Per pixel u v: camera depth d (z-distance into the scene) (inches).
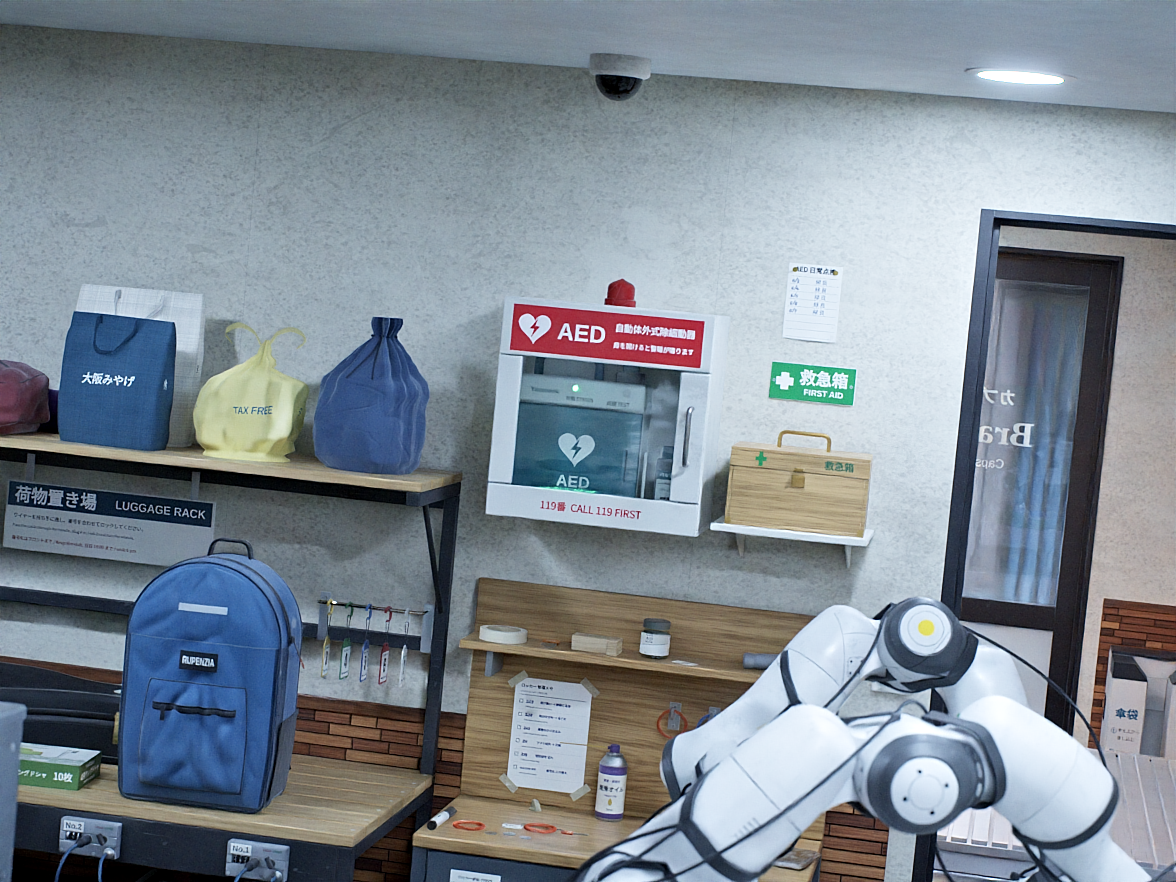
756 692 126.52
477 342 177.04
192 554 179.53
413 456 169.87
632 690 175.10
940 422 171.13
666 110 173.61
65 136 182.11
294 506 180.26
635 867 96.48
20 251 183.24
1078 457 303.14
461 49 169.18
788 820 95.00
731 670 169.63
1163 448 296.79
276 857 155.94
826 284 172.04
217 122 179.85
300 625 163.70
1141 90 154.35
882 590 172.49
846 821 173.53
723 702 173.91
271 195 179.37
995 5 120.19
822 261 172.09
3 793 95.21
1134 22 121.74
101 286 176.40
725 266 173.39
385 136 177.53
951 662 124.91
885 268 171.30
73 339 171.55
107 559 180.84
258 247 179.75
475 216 176.59
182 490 181.82
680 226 173.84
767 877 160.67
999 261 303.75
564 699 175.96
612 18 141.44
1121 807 216.81
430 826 165.28
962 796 93.50
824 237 171.98
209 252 180.48
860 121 171.10
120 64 181.02
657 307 174.45
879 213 171.18
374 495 176.85
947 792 93.10
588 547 176.28
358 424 167.26
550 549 176.82
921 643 124.30
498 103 175.85
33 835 159.93
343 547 179.72
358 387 168.21
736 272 173.27
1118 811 214.84
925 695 172.31
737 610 173.38
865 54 148.21
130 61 180.86
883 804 93.39
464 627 178.31
